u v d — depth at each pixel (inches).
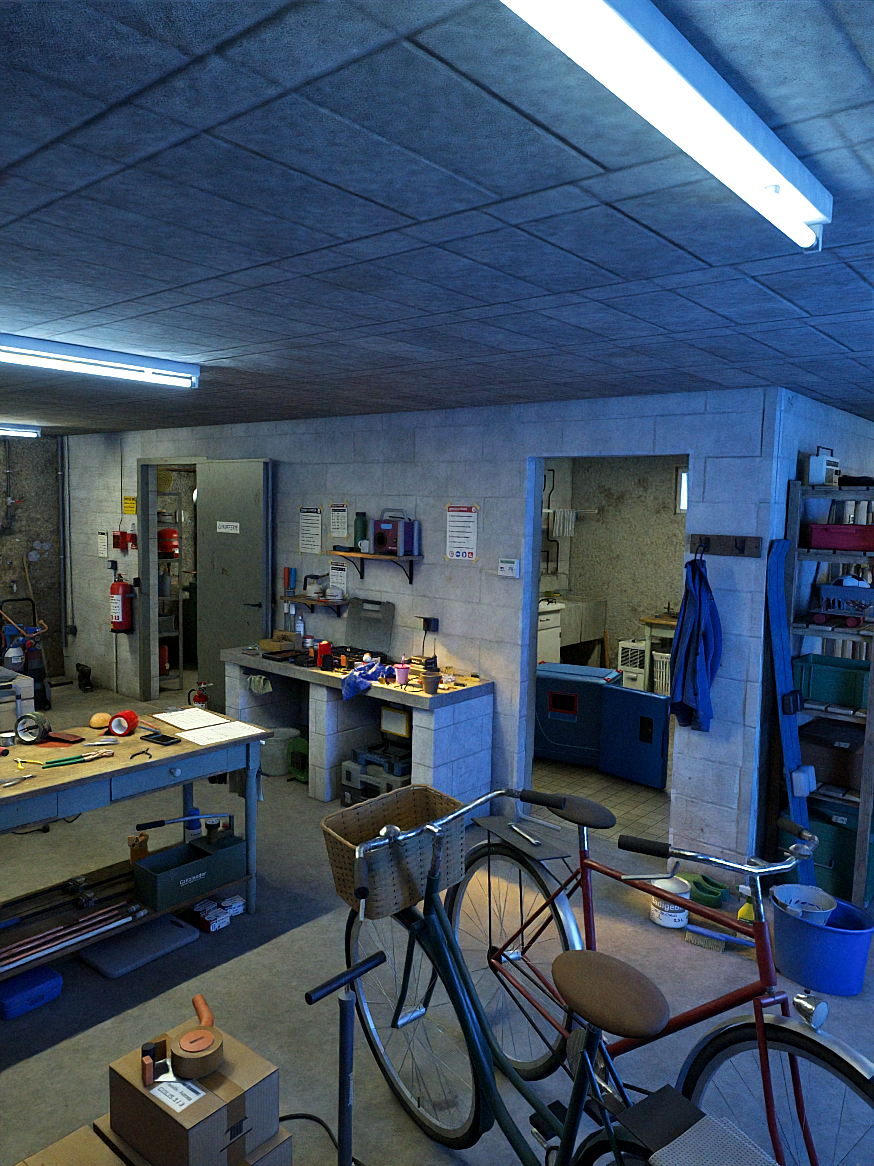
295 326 99.82
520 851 100.50
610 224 60.87
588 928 89.89
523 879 152.84
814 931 118.40
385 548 190.16
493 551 178.65
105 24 36.42
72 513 301.32
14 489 294.20
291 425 219.34
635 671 302.28
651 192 54.46
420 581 192.87
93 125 46.49
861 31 35.54
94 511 290.82
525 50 37.74
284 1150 72.19
